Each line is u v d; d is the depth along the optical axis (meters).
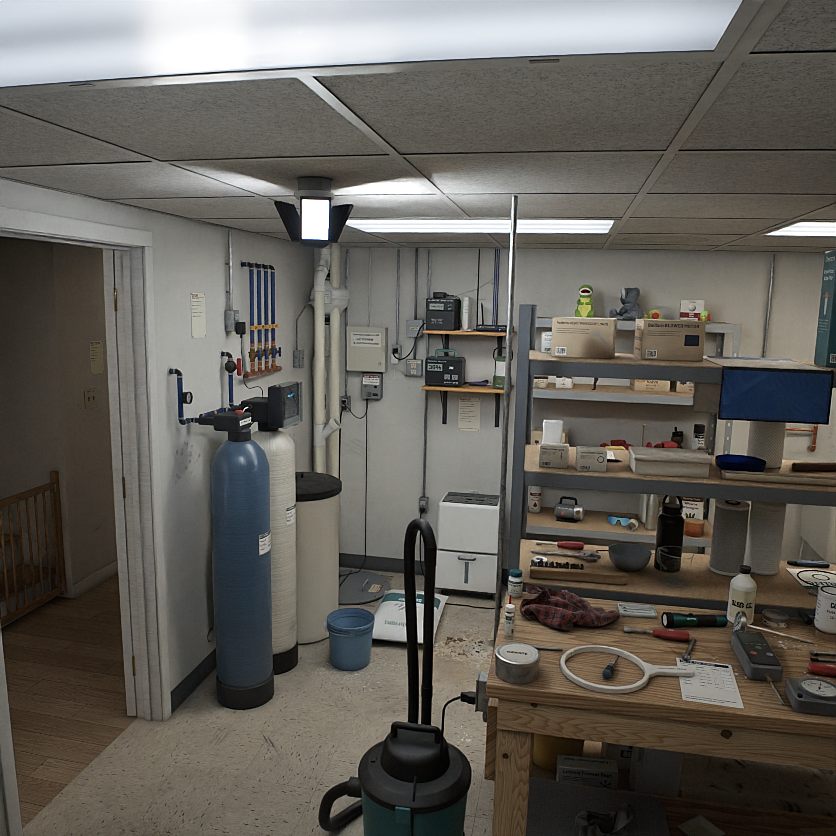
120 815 2.470
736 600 2.082
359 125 1.344
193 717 3.083
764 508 2.403
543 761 2.602
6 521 4.263
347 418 4.723
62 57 0.966
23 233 2.138
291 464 3.367
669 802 2.288
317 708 3.181
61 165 1.794
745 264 4.076
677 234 3.222
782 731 1.610
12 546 3.819
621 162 1.647
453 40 0.887
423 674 2.365
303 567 3.690
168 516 3.021
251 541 3.049
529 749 1.779
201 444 3.272
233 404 3.449
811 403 2.070
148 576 2.939
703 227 2.933
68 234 2.290
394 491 4.734
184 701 3.203
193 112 1.275
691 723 1.663
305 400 4.585
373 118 1.301
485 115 1.262
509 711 1.753
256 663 3.148
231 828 2.429
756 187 1.923
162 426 2.939
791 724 1.603
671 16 0.790
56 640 3.732
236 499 2.999
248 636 3.109
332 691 3.325
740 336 3.729
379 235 3.687
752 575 2.426
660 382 4.041
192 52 0.945
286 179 1.996
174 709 3.134
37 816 2.445
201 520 3.309
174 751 2.842
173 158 1.708
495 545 4.293
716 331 3.753
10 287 4.022
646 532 4.038
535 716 1.741
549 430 2.528
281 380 4.173
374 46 0.915
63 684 3.308
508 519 4.602
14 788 2.161
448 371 4.267
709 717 1.640
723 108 1.168
